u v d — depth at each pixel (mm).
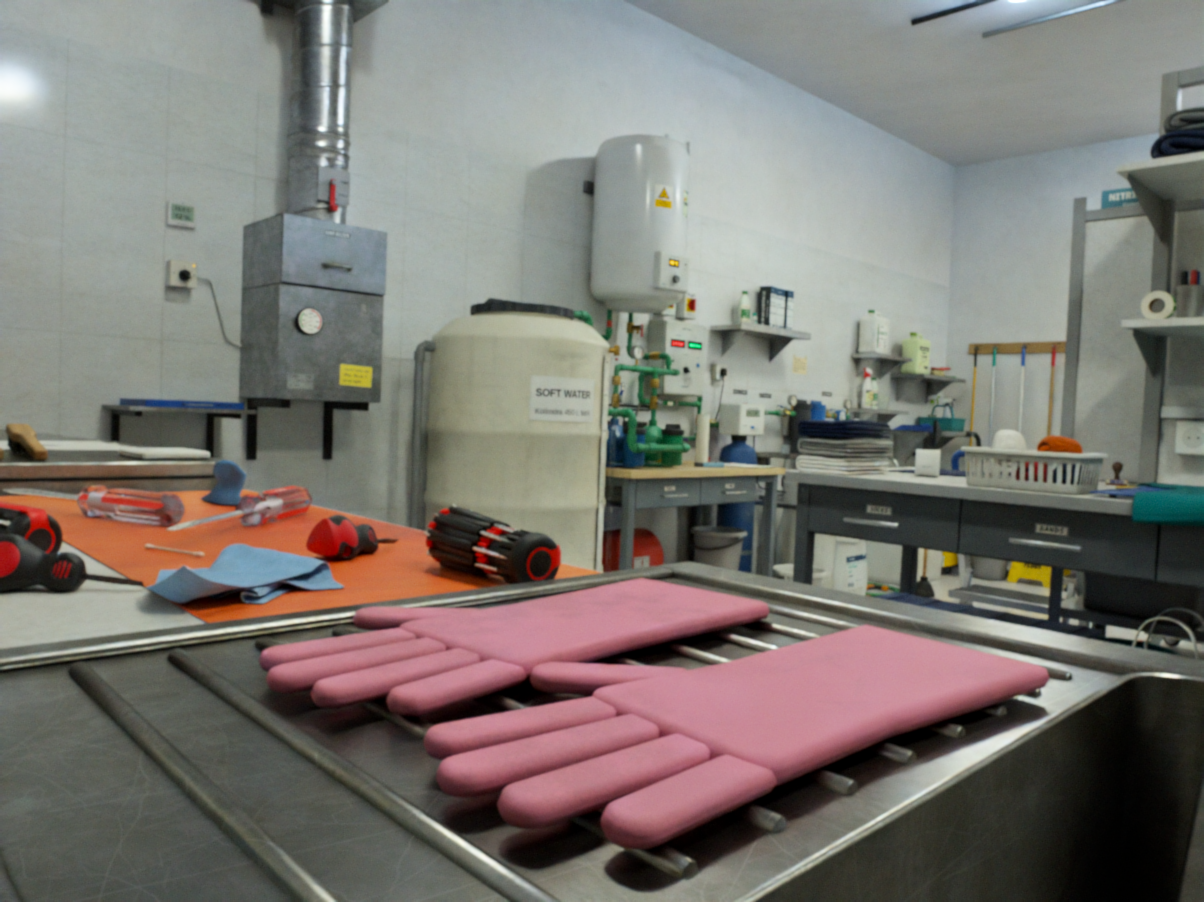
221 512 1012
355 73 3318
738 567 4460
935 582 5765
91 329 2754
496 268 3818
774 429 5295
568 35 4020
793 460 5452
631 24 4287
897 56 4742
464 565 678
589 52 4113
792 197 5289
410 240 3520
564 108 4031
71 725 310
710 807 244
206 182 2965
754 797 260
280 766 284
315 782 273
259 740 305
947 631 501
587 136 4138
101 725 311
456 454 3203
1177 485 2111
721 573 643
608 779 254
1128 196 2491
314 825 245
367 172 3372
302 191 2965
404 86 3464
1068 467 1882
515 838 243
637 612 462
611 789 252
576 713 308
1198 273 2198
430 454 3339
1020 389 6307
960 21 4287
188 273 2882
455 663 366
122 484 1219
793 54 4784
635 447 3706
